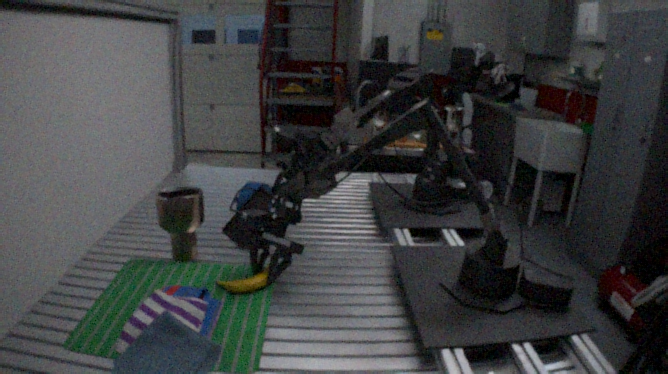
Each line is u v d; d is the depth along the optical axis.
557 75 3.488
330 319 0.772
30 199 0.704
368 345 0.701
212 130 4.802
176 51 1.482
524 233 3.013
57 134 0.797
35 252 0.718
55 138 0.790
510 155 3.529
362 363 0.656
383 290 0.877
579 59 3.102
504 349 0.665
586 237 2.437
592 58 2.904
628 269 1.859
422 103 0.716
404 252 0.956
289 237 1.106
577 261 2.543
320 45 4.550
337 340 0.713
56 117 0.788
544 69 3.739
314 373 0.639
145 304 0.687
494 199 3.741
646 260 2.002
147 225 1.118
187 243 0.930
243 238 1.035
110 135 1.061
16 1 0.593
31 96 0.688
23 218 0.680
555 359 0.643
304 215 1.255
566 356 0.647
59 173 0.813
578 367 0.605
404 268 0.884
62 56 0.784
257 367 0.631
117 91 1.084
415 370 0.646
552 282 0.730
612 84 2.159
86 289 0.786
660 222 2.003
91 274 0.845
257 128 4.812
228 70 4.562
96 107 0.969
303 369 0.636
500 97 4.131
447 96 3.459
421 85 1.051
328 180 0.843
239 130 4.813
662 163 1.866
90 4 0.813
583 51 3.029
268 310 0.785
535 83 3.865
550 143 2.840
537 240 2.893
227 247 1.036
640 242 2.044
